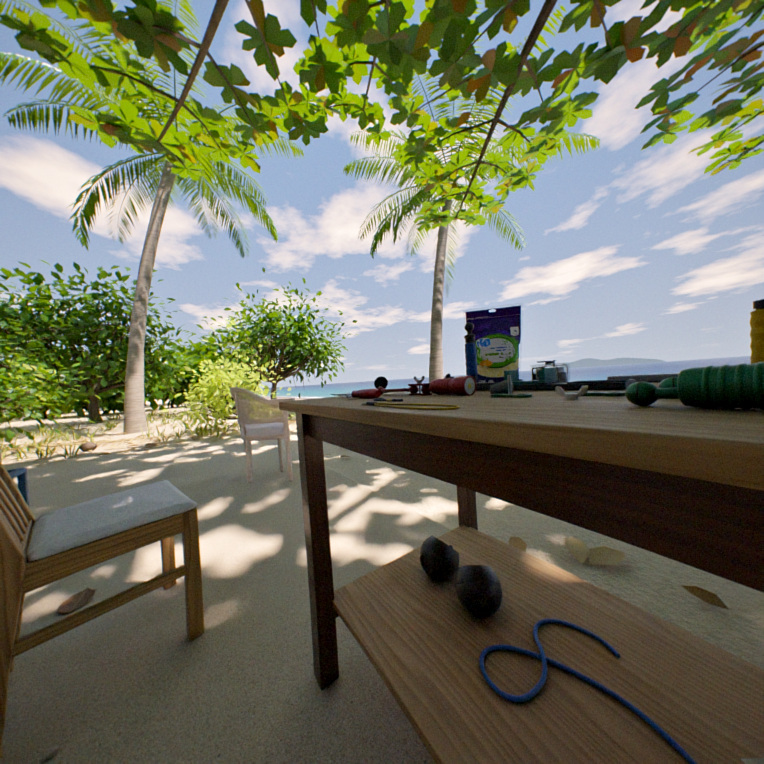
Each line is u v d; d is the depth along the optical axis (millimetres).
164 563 1252
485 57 2832
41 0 2488
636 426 201
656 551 219
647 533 222
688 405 265
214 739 730
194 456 3786
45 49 2817
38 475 3432
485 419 276
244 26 2720
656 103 3794
